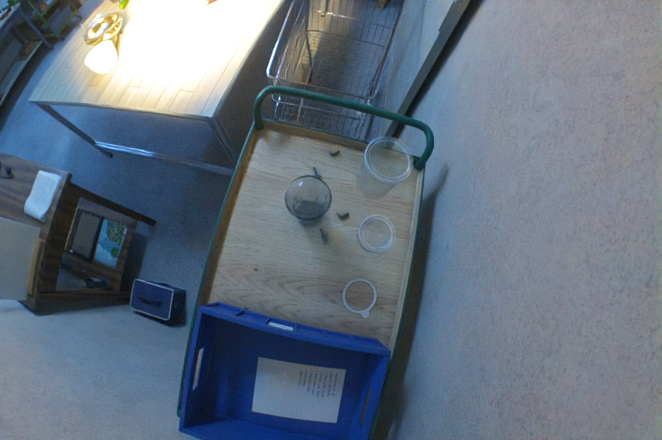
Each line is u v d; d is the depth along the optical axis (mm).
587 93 221
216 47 823
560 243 257
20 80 1562
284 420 503
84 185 1418
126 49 798
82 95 730
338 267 612
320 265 609
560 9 245
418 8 1087
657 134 123
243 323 451
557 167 280
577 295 211
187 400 404
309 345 552
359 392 532
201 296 553
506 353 298
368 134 1700
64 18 1576
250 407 503
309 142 678
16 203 619
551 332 233
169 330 1129
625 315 142
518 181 367
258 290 581
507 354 295
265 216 622
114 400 440
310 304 586
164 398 561
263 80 1730
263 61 1775
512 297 325
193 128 1594
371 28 1981
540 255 289
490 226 427
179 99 756
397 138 1387
